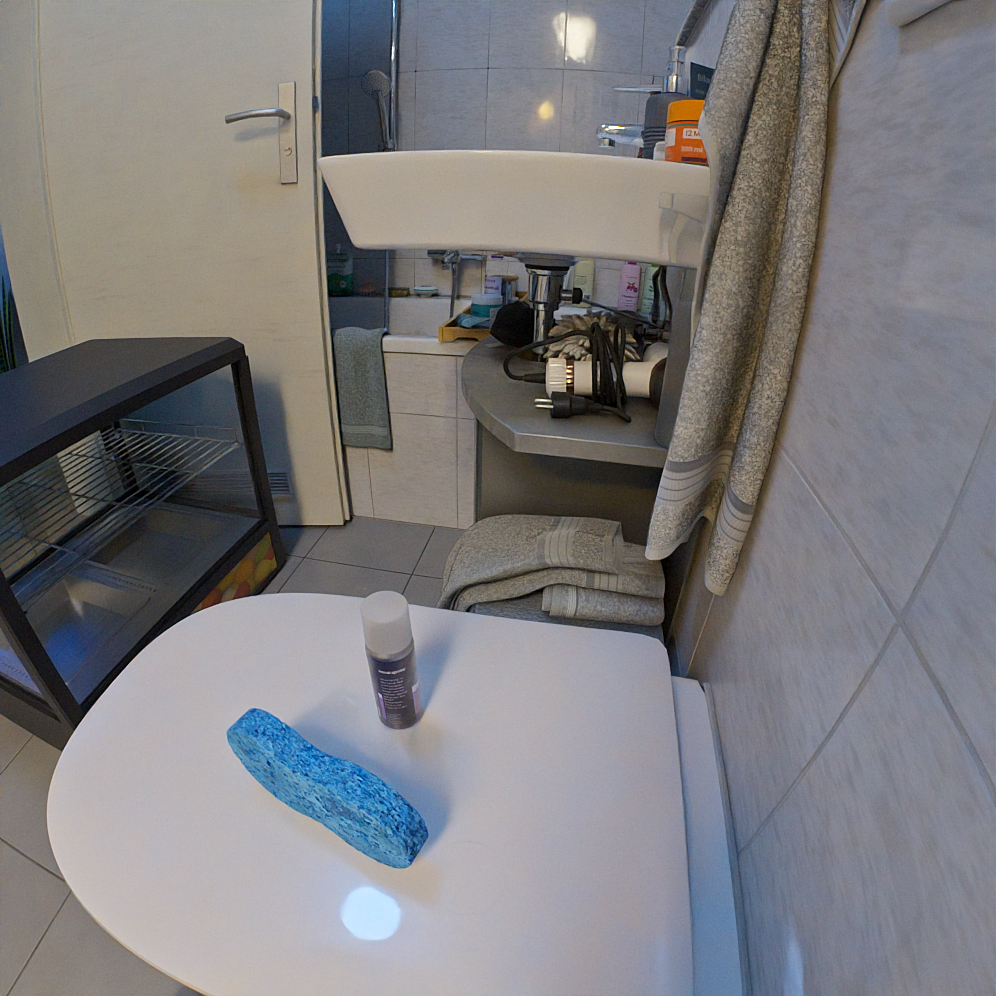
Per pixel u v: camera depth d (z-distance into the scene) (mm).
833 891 203
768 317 360
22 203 935
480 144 1559
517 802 336
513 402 630
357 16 1368
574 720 401
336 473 1357
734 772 378
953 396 181
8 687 669
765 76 295
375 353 1229
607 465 742
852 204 266
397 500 1453
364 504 1478
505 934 256
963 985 104
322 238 1084
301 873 278
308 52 854
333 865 286
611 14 1284
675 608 640
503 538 731
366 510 1487
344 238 1777
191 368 854
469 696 420
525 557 644
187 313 1106
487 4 1315
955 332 179
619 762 366
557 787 348
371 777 267
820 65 259
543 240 500
